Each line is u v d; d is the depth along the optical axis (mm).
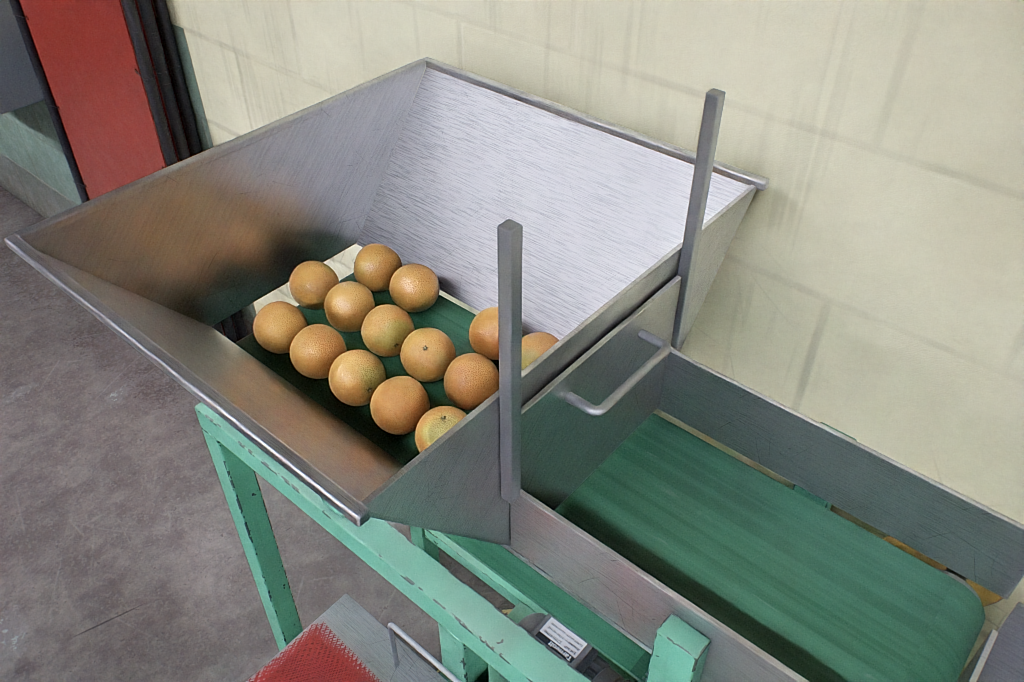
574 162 1080
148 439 2225
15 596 1867
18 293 2715
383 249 1151
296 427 773
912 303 955
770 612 798
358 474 729
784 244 1028
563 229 1081
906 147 871
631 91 1065
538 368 730
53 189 2828
